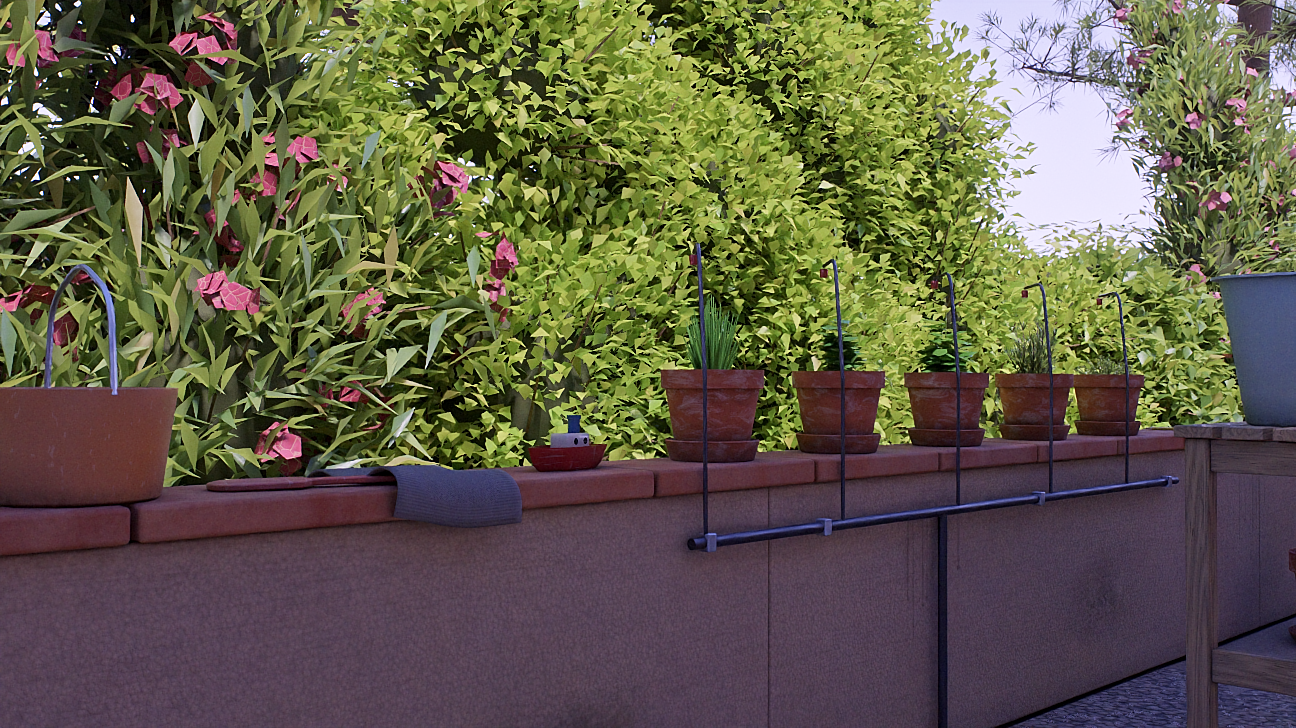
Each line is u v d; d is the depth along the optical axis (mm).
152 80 1644
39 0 1477
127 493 1116
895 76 3034
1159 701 2353
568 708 1477
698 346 1785
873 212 3120
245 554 1192
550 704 1458
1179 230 4466
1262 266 4370
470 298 1955
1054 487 2333
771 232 2405
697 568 1639
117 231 1619
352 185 1796
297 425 1673
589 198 2186
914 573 1999
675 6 2680
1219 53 4626
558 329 2103
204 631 1162
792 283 2541
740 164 2381
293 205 1732
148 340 1549
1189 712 1874
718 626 1666
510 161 2213
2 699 1038
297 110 1918
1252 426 1861
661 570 1591
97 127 1702
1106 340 3794
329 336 1745
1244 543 3003
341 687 1263
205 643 1163
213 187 1714
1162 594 2667
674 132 2335
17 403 1072
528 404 2057
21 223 1471
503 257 1906
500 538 1409
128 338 1654
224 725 1175
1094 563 2444
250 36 1799
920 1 2918
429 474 1320
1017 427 2384
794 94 2622
